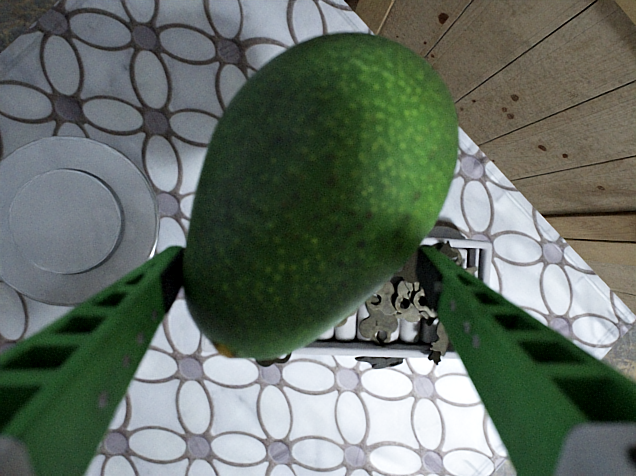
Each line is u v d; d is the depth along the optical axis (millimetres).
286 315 99
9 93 251
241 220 93
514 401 72
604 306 293
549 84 565
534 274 287
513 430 72
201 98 262
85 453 68
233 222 94
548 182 745
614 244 724
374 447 280
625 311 295
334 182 88
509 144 747
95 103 256
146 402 264
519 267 286
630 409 65
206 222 99
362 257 96
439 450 284
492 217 283
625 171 582
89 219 223
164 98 260
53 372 65
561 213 791
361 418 278
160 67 259
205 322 106
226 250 96
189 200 263
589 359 72
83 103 255
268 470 273
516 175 810
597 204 686
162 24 258
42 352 73
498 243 284
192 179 263
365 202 90
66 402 63
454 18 608
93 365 70
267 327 101
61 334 75
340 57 95
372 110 90
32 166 223
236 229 94
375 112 90
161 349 264
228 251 95
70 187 221
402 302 253
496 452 288
